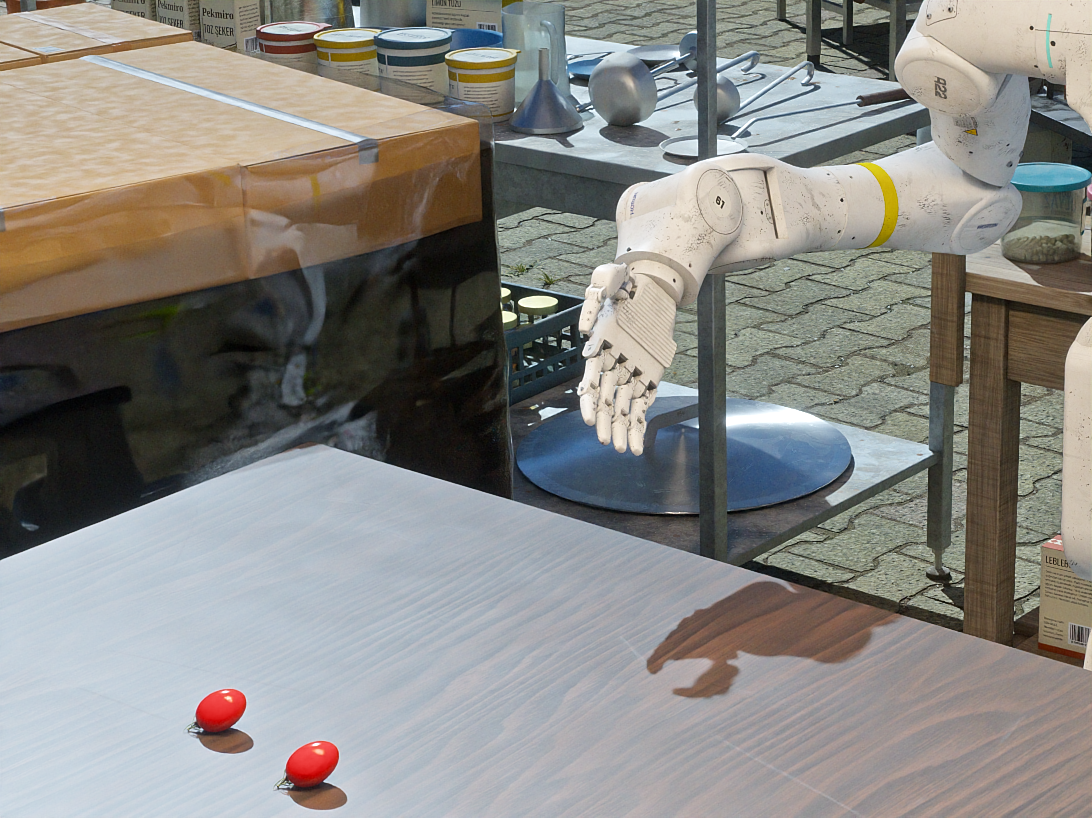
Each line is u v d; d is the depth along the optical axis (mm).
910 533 4462
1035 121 5814
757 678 2057
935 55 2295
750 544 3859
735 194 2333
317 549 2334
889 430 4948
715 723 1985
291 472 2520
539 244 6229
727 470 4064
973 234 2556
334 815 1865
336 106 2994
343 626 2174
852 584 4263
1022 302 3294
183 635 2167
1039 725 1967
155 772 1936
